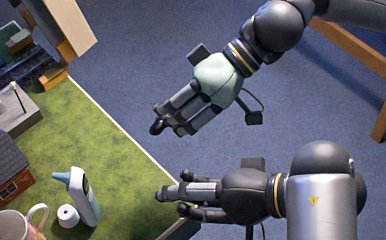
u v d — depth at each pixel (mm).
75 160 985
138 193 944
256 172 719
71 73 2207
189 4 2408
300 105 2079
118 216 920
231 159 1955
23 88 1082
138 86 2156
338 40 1826
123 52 2261
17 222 883
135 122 2060
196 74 782
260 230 1797
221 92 778
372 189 1865
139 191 946
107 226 910
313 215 541
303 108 2071
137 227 907
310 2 780
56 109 1051
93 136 1013
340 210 542
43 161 986
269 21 767
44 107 1055
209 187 714
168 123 832
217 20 2347
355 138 1986
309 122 2034
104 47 2280
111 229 906
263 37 780
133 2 2429
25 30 1142
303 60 2205
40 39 2322
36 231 853
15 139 1015
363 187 652
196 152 1977
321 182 561
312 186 562
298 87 2128
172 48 2264
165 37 2300
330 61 2198
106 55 2255
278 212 688
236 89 801
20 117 1006
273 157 1954
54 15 958
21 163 900
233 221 718
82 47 1066
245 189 690
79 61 2242
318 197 551
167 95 2126
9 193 924
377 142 1971
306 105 2078
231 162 1948
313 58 2210
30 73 1099
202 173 1927
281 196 679
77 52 1065
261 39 786
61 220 896
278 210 686
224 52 799
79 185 793
